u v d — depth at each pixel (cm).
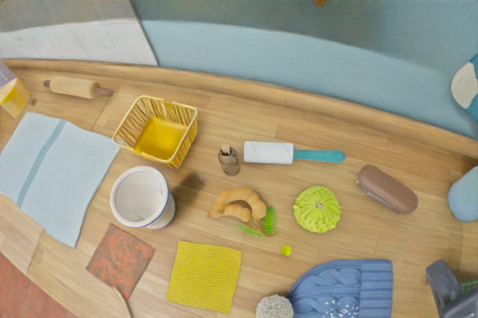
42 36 66.4
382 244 47.7
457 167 52.9
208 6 46.5
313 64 52.2
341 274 44.1
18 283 130.0
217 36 53.3
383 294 40.3
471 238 44.7
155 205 53.7
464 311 22.4
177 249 51.2
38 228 55.0
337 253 48.1
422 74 43.0
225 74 64.2
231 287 46.7
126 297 46.8
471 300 22.4
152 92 71.0
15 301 123.7
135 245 51.8
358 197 52.8
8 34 68.9
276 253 49.4
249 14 45.8
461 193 44.1
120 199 46.9
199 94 68.8
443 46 35.5
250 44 52.8
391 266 43.0
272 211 53.3
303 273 47.1
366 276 42.4
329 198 50.2
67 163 62.6
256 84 60.9
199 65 63.9
